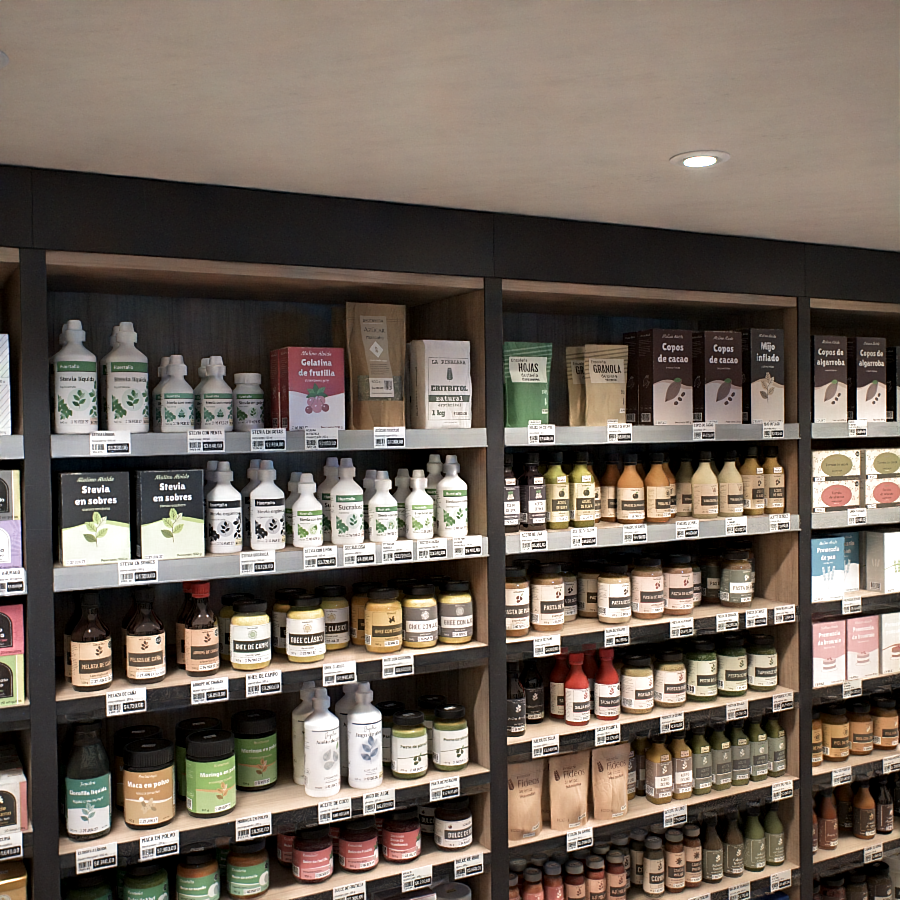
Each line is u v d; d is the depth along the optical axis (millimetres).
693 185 1763
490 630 1970
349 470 1876
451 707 2005
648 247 2131
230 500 1763
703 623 2221
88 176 1615
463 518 1977
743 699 2299
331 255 1806
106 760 1688
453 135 1439
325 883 1855
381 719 1912
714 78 1213
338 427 1834
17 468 1700
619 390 2121
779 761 2371
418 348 1932
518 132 1428
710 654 2275
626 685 2189
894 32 1076
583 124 1394
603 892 2140
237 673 1774
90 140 1440
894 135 1468
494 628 1974
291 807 1804
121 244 1640
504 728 1988
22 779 1607
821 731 2435
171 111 1313
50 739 1603
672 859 2233
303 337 2143
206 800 1751
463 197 1833
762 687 2352
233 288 1906
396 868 1914
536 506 2049
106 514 1652
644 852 2230
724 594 2324
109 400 1688
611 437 2093
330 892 1827
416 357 1939
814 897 2433
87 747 1669
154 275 1731
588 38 1082
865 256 2431
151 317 1998
